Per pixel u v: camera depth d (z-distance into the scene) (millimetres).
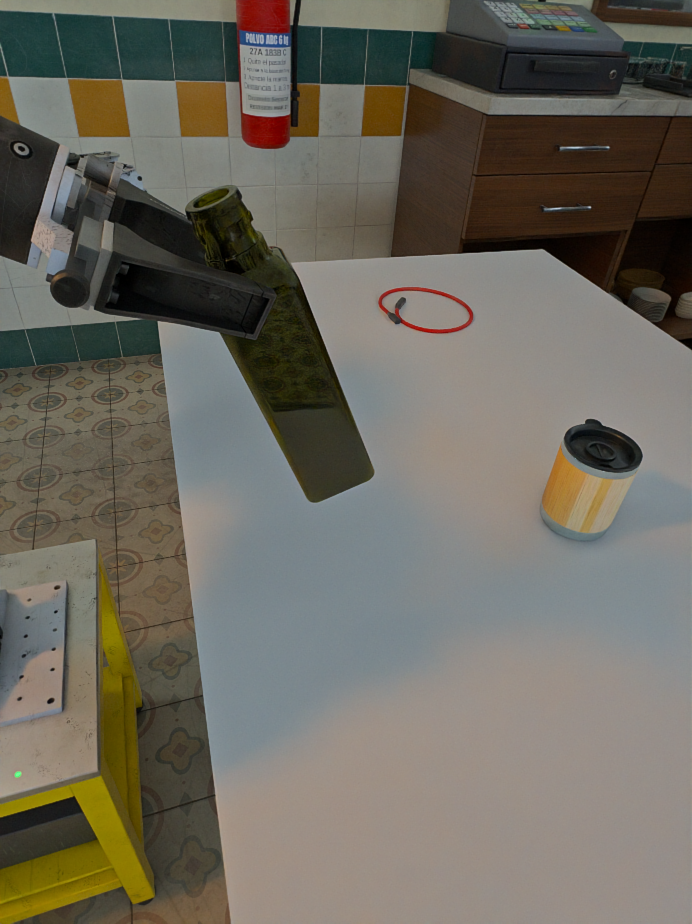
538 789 453
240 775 448
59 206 254
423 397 868
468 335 1029
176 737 1169
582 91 1684
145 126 1827
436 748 472
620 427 837
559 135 1684
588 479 604
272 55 1668
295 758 460
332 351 957
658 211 1950
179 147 1890
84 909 951
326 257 2268
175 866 1003
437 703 501
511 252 1362
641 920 393
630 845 427
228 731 473
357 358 945
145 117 1813
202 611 559
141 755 1139
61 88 1707
